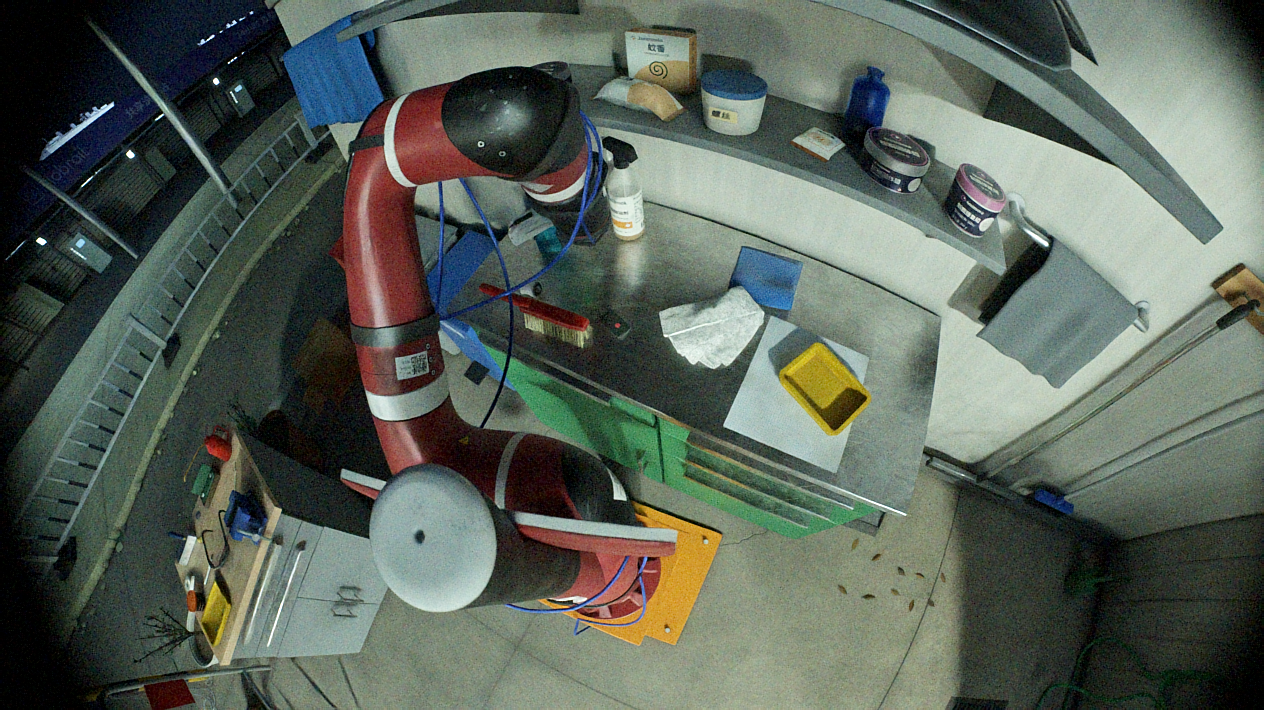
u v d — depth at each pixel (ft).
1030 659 3.271
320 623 2.963
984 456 4.182
